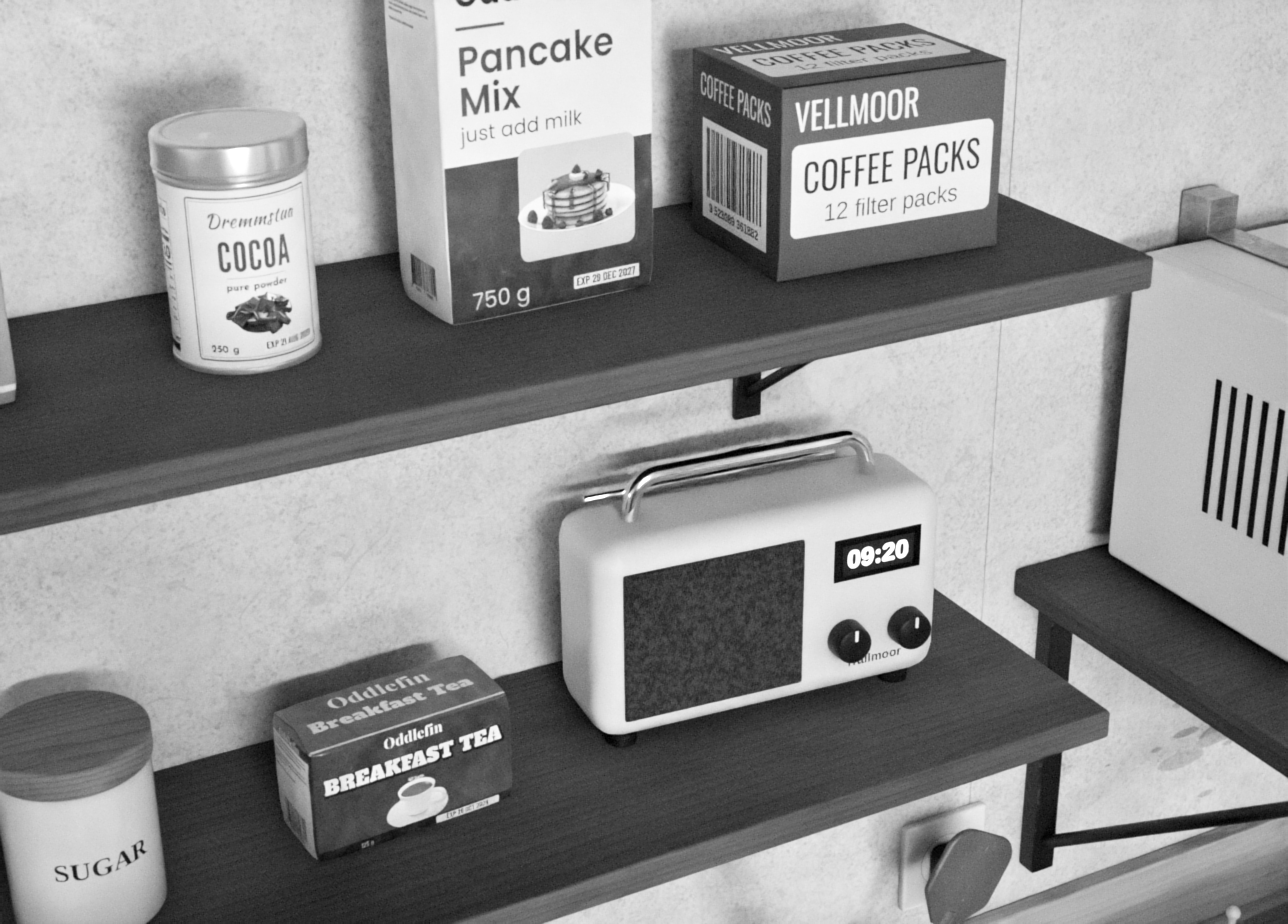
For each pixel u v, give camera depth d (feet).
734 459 4.427
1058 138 5.015
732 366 3.772
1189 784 6.145
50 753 3.783
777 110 3.932
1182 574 5.182
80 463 3.303
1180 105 5.164
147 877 3.914
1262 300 4.781
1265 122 5.323
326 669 4.565
